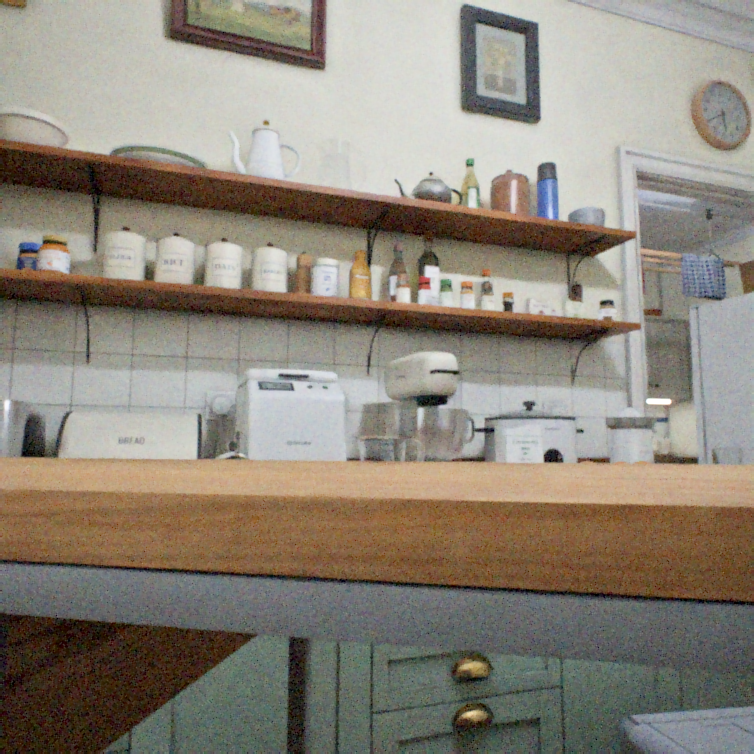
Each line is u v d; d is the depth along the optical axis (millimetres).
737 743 1153
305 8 2005
